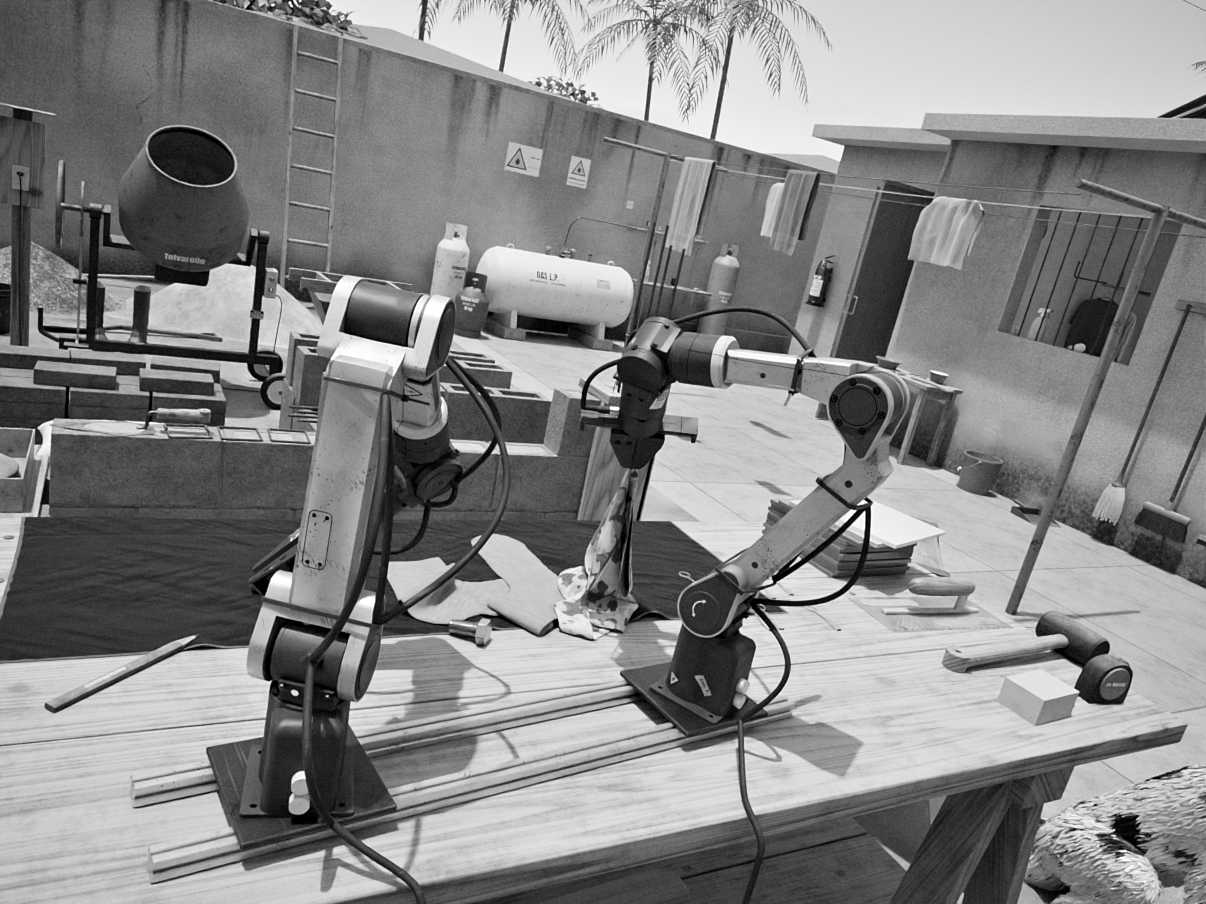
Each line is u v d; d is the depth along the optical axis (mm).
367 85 7542
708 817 869
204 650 963
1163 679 3678
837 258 8607
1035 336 6160
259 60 7110
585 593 1220
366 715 912
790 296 10461
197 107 7026
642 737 941
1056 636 1430
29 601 981
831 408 864
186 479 2338
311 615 709
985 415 6416
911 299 7046
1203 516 5127
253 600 1083
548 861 774
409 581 1209
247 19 6975
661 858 845
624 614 1217
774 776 958
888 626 1414
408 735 865
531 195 8555
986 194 6480
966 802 1239
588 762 900
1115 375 5604
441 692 980
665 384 1006
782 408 7752
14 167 4368
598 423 1103
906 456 6558
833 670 1229
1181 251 5288
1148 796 1996
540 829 804
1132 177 5558
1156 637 4146
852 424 855
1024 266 6253
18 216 4477
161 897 652
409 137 7848
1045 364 6023
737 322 10234
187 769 756
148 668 912
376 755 852
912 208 7336
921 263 6973
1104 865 2002
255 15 6990
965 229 4313
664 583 1393
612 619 1204
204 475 2356
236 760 769
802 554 1636
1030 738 1159
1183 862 1932
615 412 1096
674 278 9463
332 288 4926
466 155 8134
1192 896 1894
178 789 747
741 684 997
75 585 1032
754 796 917
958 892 1237
